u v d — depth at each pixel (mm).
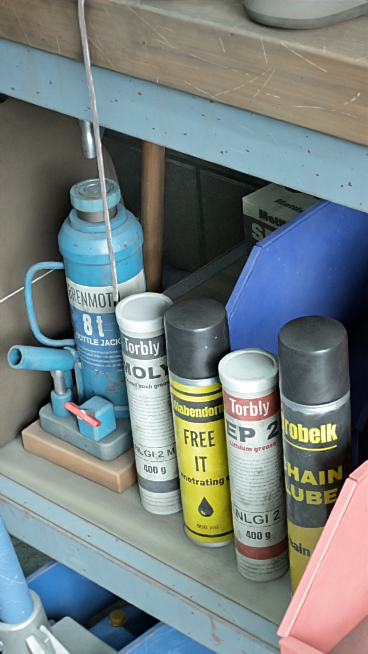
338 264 1854
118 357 1693
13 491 1720
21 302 1781
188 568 1589
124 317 1541
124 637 1698
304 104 1107
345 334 1365
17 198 1758
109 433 1705
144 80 1216
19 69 1336
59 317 1825
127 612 1721
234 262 2109
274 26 1111
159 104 1232
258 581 1563
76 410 1647
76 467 1729
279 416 1470
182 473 1579
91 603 1794
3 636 1567
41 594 1725
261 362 1457
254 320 1749
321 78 1085
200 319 1481
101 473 1703
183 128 1225
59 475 1738
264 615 1521
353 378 1845
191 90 1182
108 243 1330
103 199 1307
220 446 1546
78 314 1678
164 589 1566
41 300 1802
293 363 1359
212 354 1486
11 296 1769
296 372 1362
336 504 1303
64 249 1637
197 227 2458
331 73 1076
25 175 1762
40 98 1334
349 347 1902
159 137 1250
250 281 1719
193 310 1496
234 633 1512
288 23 1104
